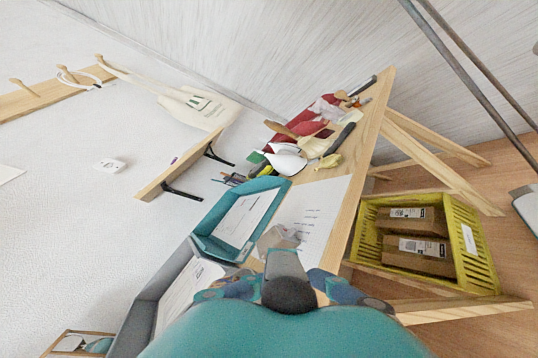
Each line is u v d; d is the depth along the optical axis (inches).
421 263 22.71
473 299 14.78
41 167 20.27
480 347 17.41
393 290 25.84
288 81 30.45
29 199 18.95
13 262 17.00
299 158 15.75
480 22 17.97
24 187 19.12
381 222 29.54
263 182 17.85
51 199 19.66
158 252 21.92
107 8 26.86
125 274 19.96
